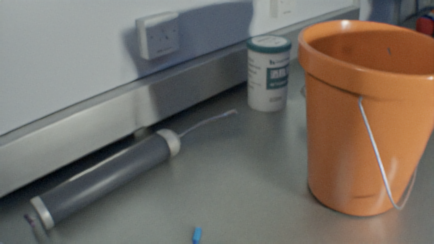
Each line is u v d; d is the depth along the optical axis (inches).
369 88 16.45
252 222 22.31
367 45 24.75
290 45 32.82
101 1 25.34
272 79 33.31
